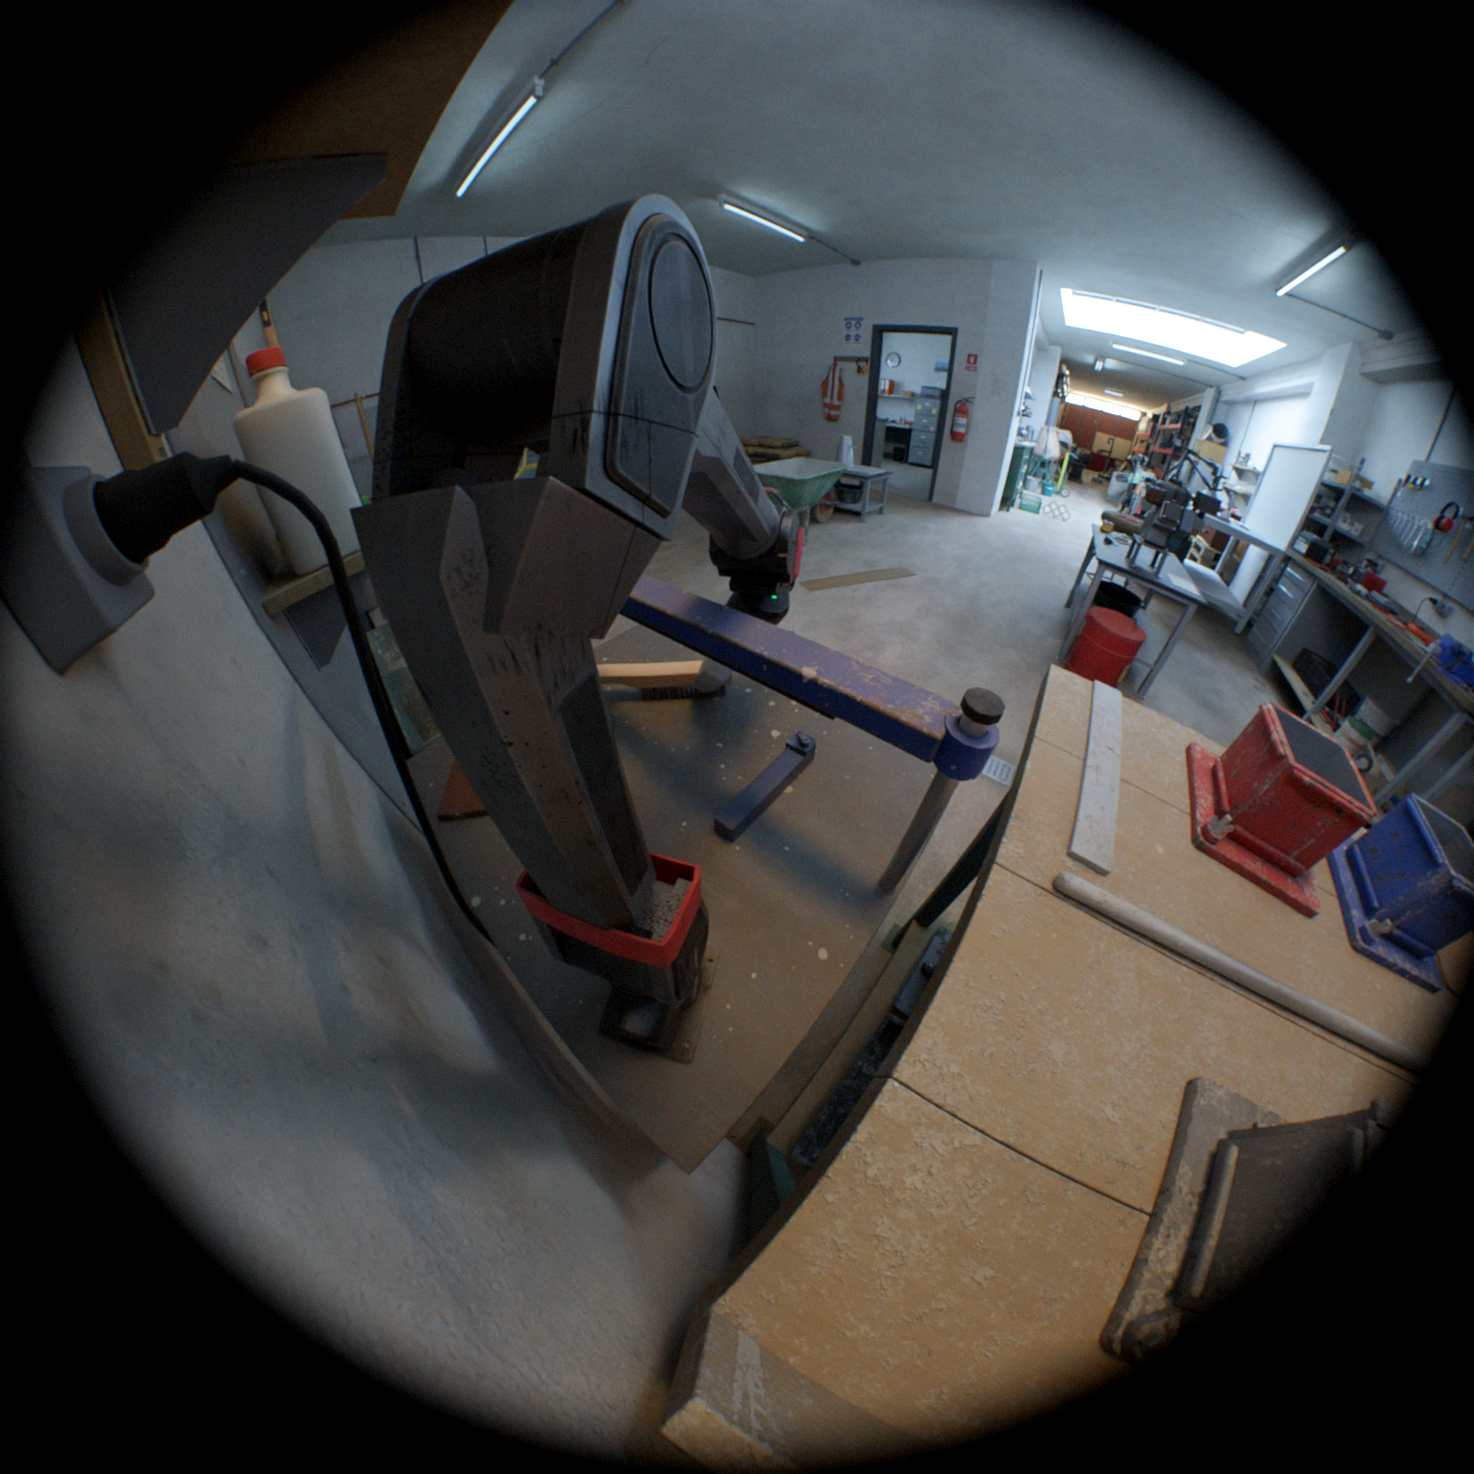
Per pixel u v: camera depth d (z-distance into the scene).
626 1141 0.296
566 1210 0.138
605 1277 0.102
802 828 0.421
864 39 0.533
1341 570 1.348
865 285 3.492
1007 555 3.215
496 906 0.344
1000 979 0.211
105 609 0.058
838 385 4.385
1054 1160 0.122
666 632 0.356
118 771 0.068
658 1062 0.252
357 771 0.436
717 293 3.930
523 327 0.066
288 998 0.104
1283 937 0.172
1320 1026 0.110
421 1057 0.165
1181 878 0.238
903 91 0.799
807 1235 0.114
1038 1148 0.130
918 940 0.792
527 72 0.589
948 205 1.816
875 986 0.725
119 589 0.067
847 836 0.412
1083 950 0.214
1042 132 0.813
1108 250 1.702
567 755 0.106
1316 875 0.199
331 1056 0.104
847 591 2.521
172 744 0.109
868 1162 0.141
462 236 1.881
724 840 0.411
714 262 3.525
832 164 1.526
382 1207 0.062
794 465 3.377
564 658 0.098
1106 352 4.658
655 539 0.104
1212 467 2.190
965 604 2.425
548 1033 0.411
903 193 1.774
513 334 0.067
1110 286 2.300
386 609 0.078
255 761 0.192
